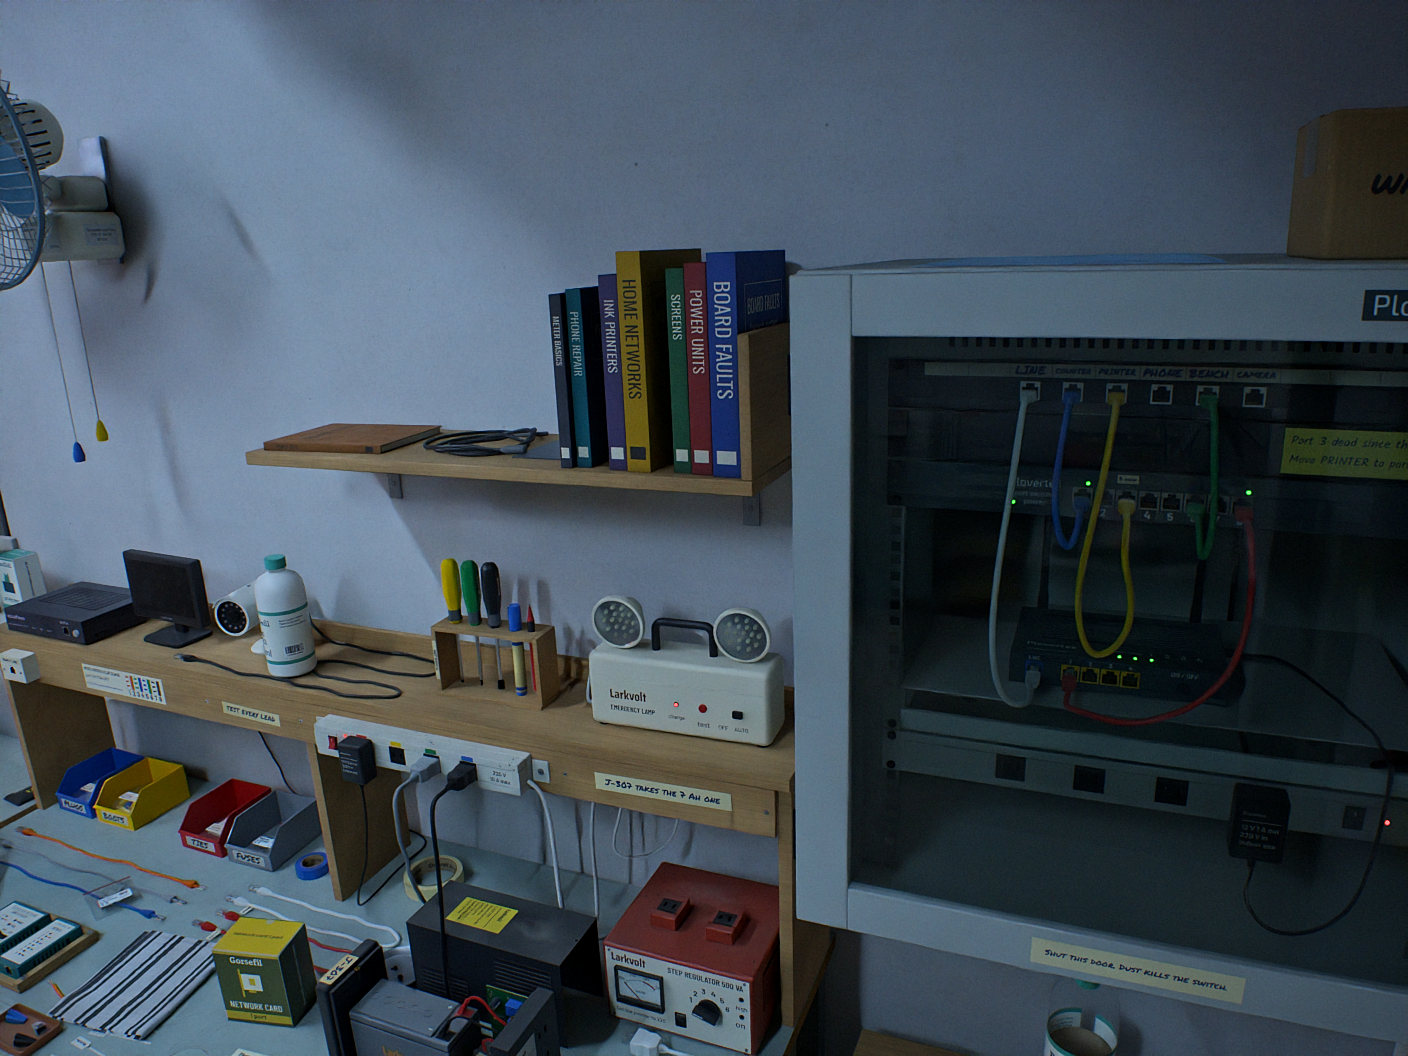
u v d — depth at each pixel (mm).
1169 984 798
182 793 1857
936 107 1099
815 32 1125
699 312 1062
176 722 1930
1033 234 1097
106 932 1486
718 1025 1224
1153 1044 1309
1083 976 826
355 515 1595
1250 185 1002
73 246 1524
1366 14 923
